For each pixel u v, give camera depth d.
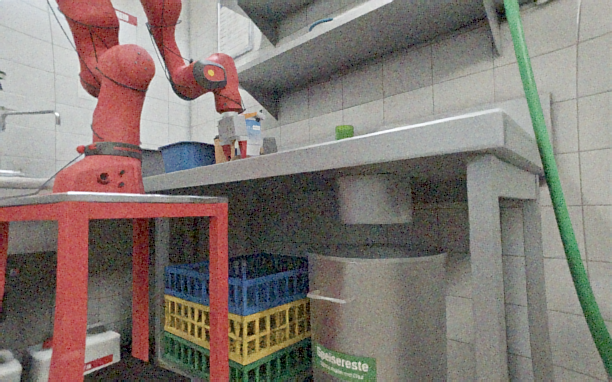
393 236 1.323
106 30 0.864
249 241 1.803
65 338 0.612
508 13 0.778
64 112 1.814
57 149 1.783
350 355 0.779
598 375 0.939
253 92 1.656
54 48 1.807
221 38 2.111
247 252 1.812
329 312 0.817
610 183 0.919
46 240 1.246
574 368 0.965
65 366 0.612
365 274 0.769
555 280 0.986
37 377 1.164
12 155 1.662
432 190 1.130
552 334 0.990
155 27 0.991
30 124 1.714
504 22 1.087
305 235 1.627
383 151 0.635
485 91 1.118
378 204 0.847
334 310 0.806
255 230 1.718
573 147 0.966
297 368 1.161
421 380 0.769
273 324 1.297
